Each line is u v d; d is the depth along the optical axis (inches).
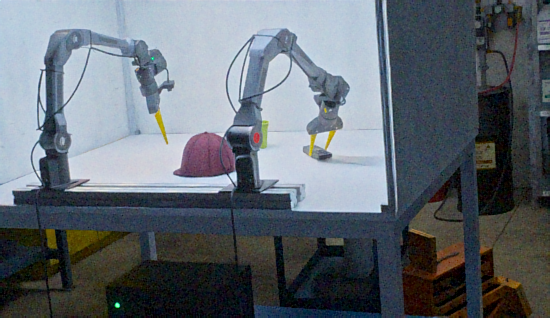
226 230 97.11
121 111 147.00
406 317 132.92
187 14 141.44
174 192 98.90
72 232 205.09
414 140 94.54
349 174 106.17
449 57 110.08
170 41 143.60
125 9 145.78
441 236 201.76
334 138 128.84
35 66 126.92
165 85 116.46
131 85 148.21
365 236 90.79
